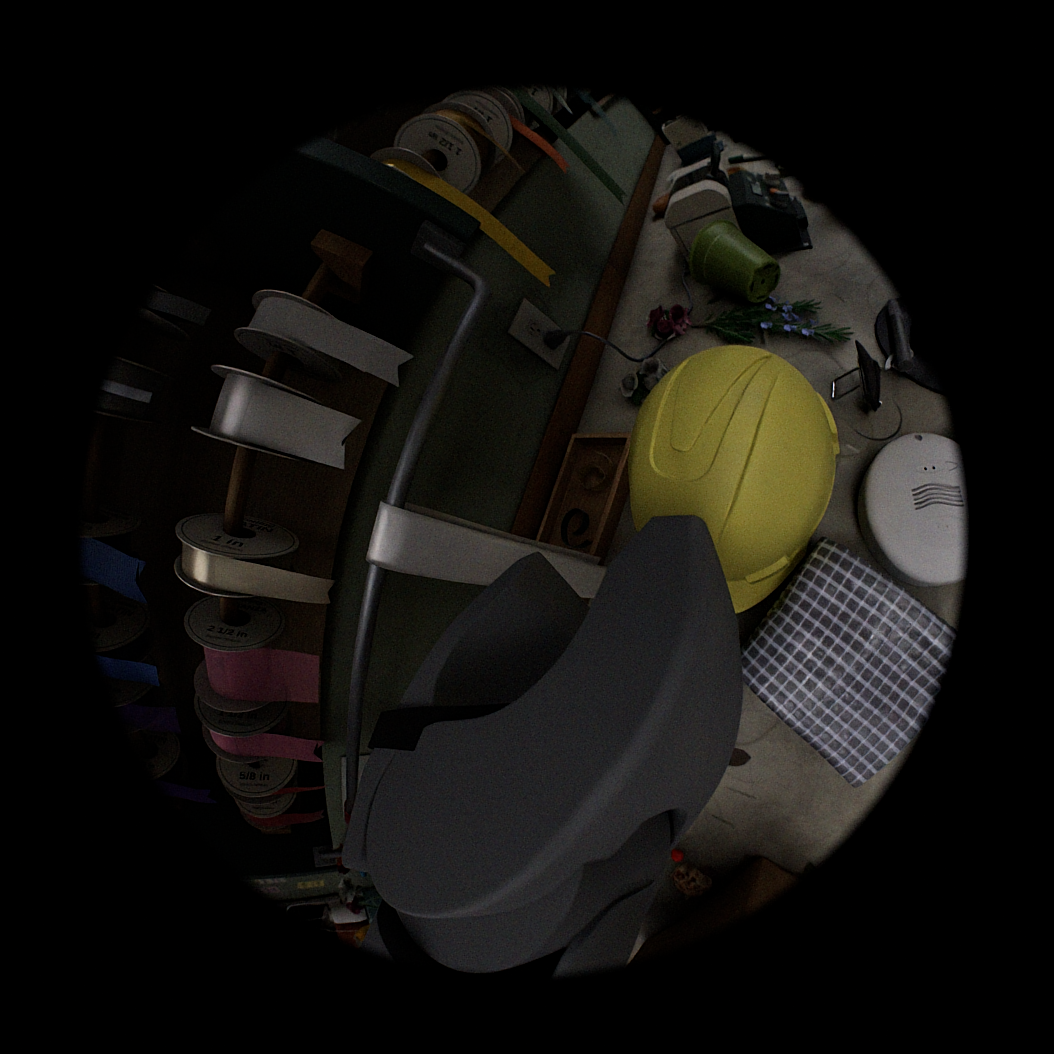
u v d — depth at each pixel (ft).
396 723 0.199
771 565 0.570
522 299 1.173
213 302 0.406
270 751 0.451
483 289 0.427
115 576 0.218
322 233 0.291
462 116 0.240
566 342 1.394
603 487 1.311
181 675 0.575
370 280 0.478
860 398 0.448
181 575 0.305
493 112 0.267
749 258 0.576
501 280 1.073
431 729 0.174
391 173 0.203
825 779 0.321
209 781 0.470
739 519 0.478
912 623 0.214
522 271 1.112
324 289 0.400
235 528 0.433
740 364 0.428
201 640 0.339
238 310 0.482
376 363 0.451
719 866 0.401
